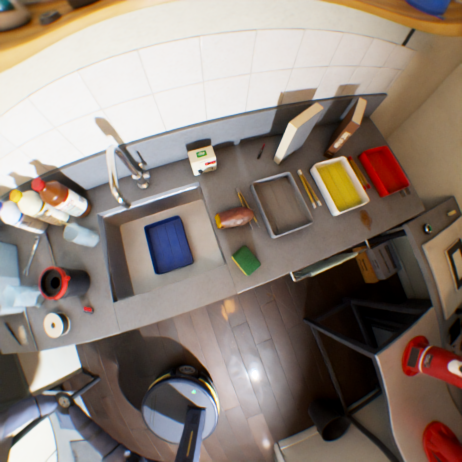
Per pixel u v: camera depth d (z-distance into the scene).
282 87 0.604
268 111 0.677
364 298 1.518
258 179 0.769
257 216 0.724
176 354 1.338
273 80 0.566
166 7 0.293
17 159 0.451
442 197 1.038
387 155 0.822
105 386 1.222
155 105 0.516
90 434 0.383
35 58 0.251
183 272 0.824
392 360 0.653
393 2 0.269
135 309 0.610
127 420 1.151
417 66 0.601
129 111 0.501
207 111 0.606
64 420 0.843
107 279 0.631
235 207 0.730
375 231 0.733
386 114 0.978
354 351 1.391
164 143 0.655
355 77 0.635
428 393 0.583
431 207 1.143
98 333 0.578
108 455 0.354
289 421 1.218
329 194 0.714
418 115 1.014
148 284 0.801
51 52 0.264
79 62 0.325
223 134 0.720
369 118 0.917
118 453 0.374
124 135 0.573
